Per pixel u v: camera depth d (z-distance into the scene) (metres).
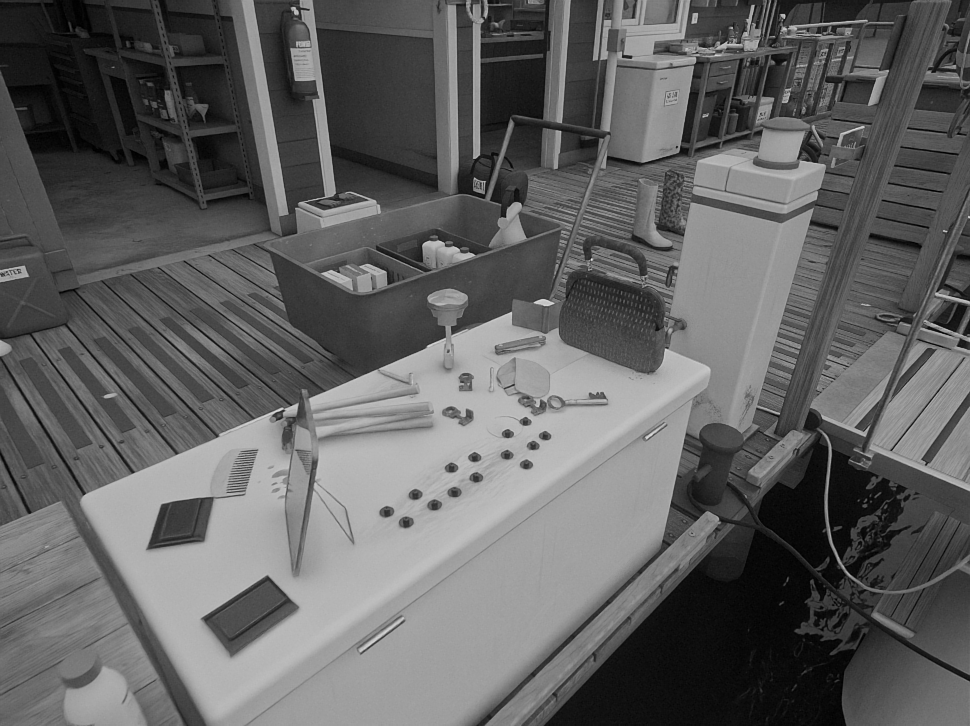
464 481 1.103
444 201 2.616
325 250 2.300
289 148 3.784
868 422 2.292
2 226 2.920
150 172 5.294
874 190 1.733
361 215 3.772
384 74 4.964
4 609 0.872
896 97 1.625
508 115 7.093
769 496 3.480
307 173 3.925
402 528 1.005
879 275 3.496
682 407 1.460
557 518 1.224
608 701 2.467
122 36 5.379
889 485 3.571
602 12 5.148
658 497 1.580
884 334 2.881
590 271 1.414
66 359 2.629
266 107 3.594
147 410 2.322
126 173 5.253
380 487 1.088
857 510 3.395
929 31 1.534
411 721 1.123
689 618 2.797
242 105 4.277
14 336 2.787
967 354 2.731
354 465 1.137
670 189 3.984
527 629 1.326
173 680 1.163
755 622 2.784
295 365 2.608
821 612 2.834
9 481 1.984
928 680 2.059
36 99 5.902
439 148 4.716
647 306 1.353
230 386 2.465
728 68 5.832
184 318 2.992
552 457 1.162
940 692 1.951
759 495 2.243
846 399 2.416
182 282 3.333
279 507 1.044
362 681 0.966
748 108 6.511
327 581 0.914
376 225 2.420
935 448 2.163
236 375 2.532
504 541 1.111
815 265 3.620
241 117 4.352
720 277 1.877
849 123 3.866
